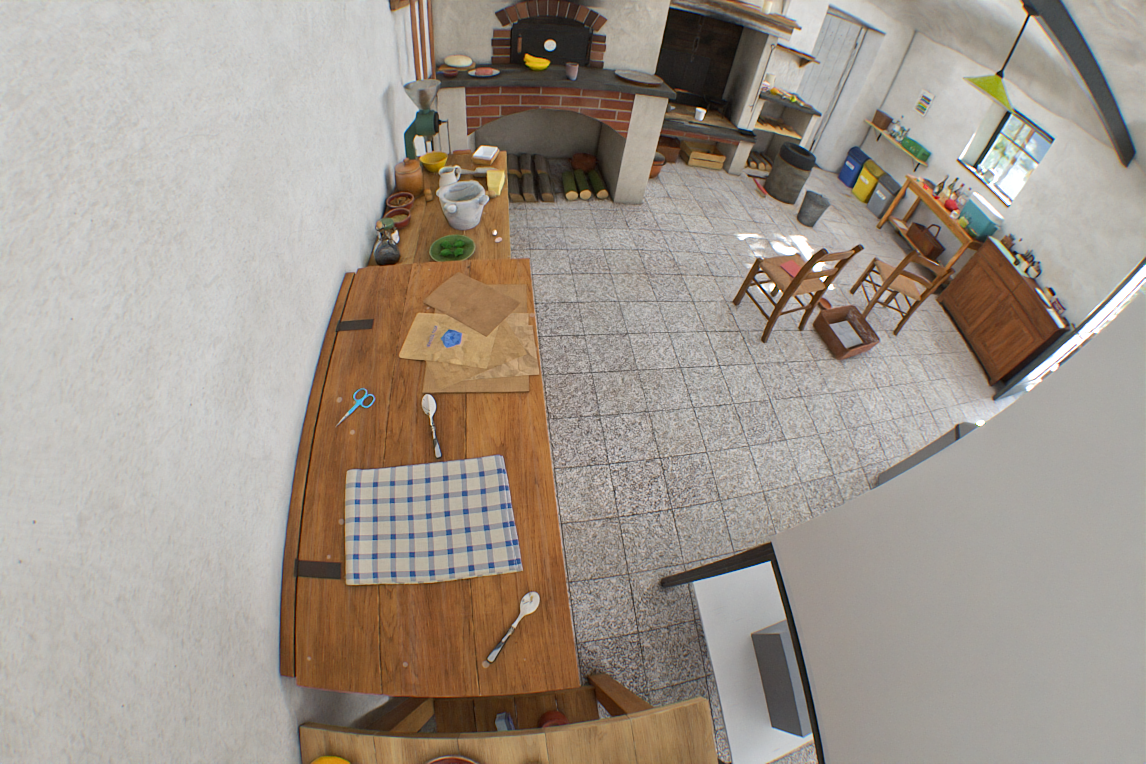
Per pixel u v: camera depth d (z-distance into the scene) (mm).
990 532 286
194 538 376
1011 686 192
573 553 1519
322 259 878
